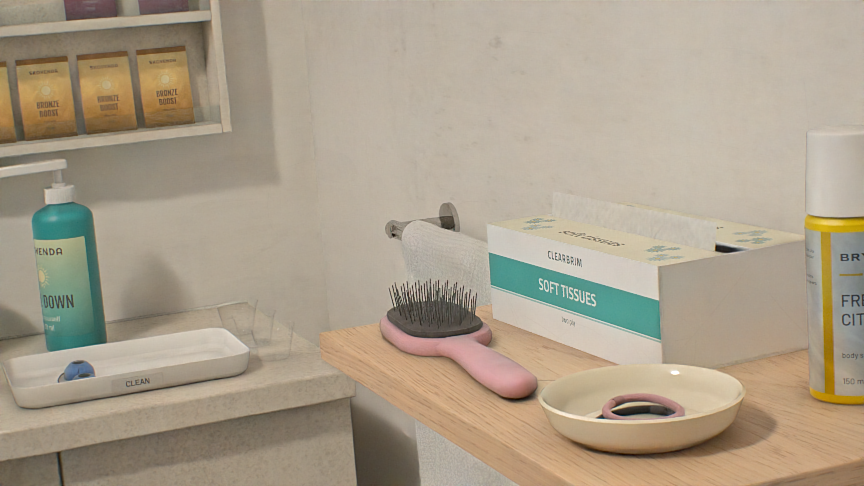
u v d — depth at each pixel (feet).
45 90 5.740
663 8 3.591
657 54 3.644
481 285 4.215
